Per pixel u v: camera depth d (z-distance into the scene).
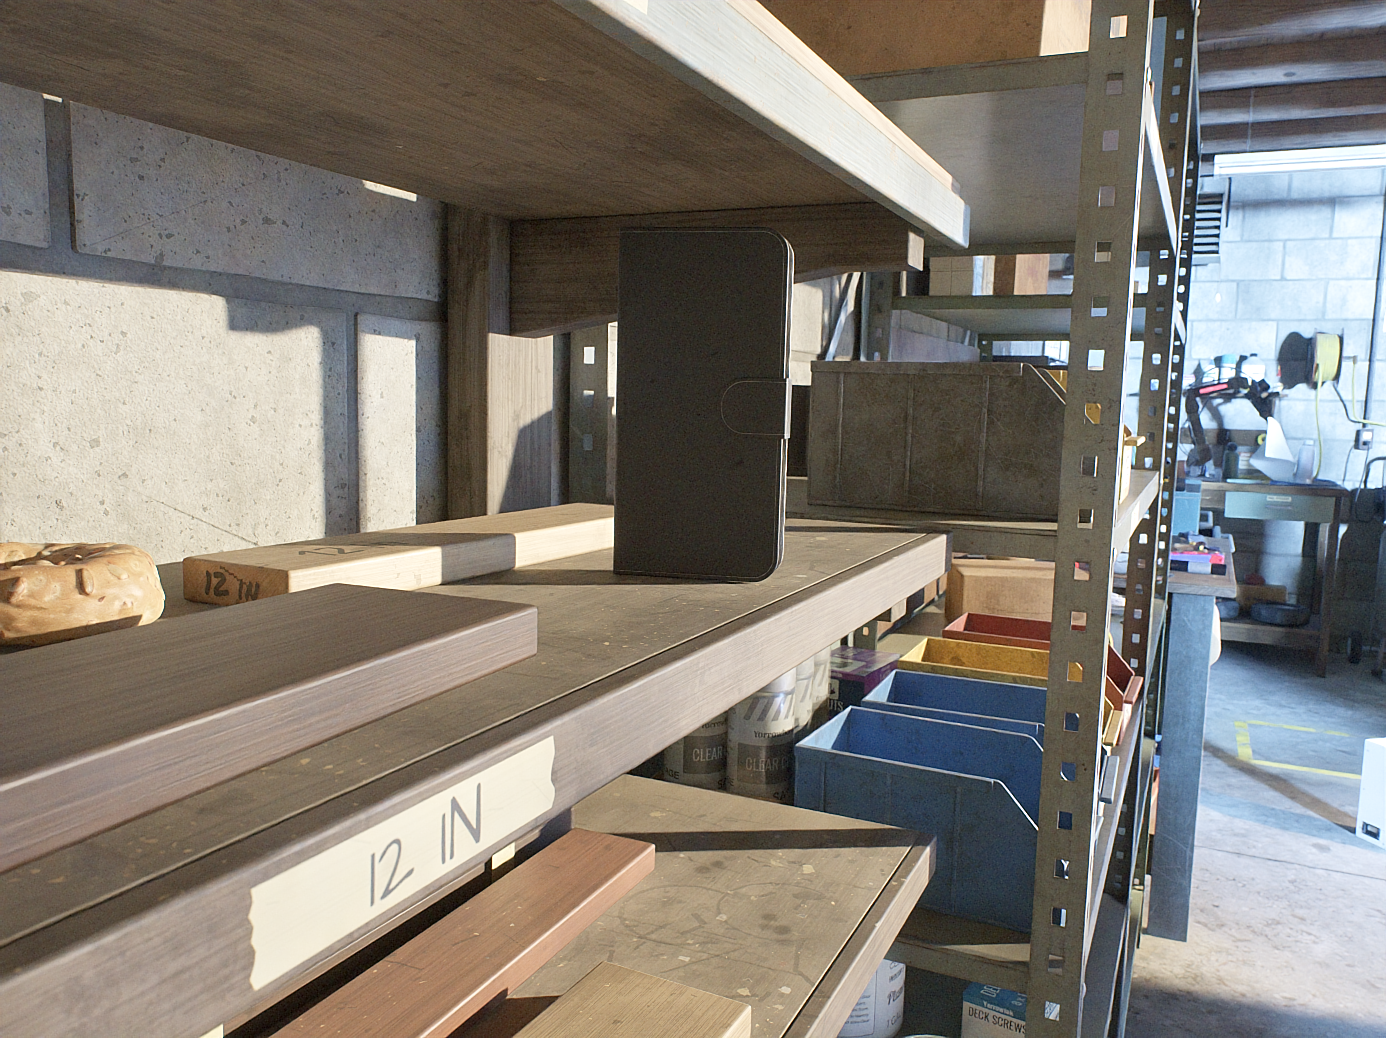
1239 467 5.778
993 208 1.370
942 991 1.398
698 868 0.747
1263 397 5.703
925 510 0.909
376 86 0.457
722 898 0.703
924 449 0.905
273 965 0.218
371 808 0.242
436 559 0.511
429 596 0.388
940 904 0.924
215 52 0.416
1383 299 5.437
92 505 0.569
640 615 0.458
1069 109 0.902
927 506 0.908
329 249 0.707
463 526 0.587
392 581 0.486
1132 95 0.751
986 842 0.901
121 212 0.572
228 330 0.640
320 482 0.715
